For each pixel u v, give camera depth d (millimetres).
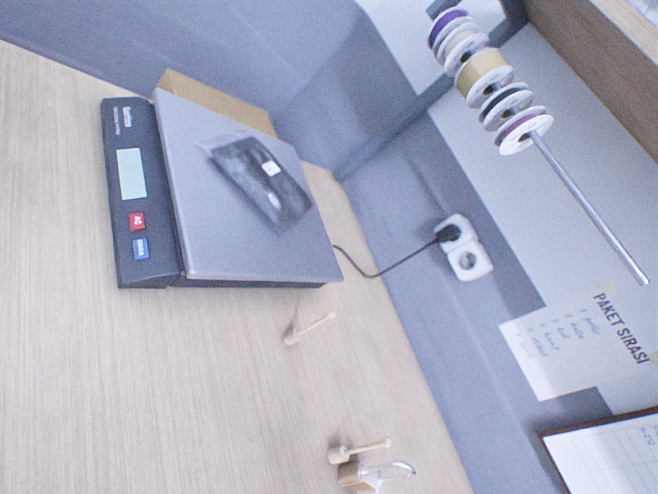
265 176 569
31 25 779
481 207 760
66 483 300
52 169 431
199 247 439
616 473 559
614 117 625
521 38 740
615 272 604
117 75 936
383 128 897
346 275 780
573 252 645
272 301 580
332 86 1089
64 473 302
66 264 388
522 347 684
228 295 523
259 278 494
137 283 408
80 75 537
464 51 580
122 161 472
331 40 1059
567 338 638
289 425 483
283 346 547
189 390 412
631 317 585
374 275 831
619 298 597
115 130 494
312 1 939
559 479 627
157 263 417
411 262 857
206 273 428
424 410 728
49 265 375
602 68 512
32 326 338
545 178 686
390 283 889
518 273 701
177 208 452
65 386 333
